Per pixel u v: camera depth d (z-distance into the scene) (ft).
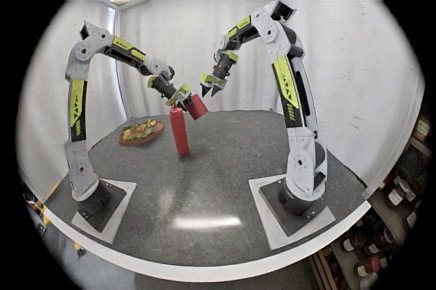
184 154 1.456
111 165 1.160
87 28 0.268
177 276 0.380
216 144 1.665
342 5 0.498
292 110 0.607
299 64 0.618
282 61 0.562
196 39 2.154
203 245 0.581
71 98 0.355
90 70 1.225
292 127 0.633
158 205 0.817
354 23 0.502
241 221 0.740
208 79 1.305
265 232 0.636
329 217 0.607
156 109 2.868
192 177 1.128
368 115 0.758
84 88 0.437
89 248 0.300
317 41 1.240
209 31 2.051
